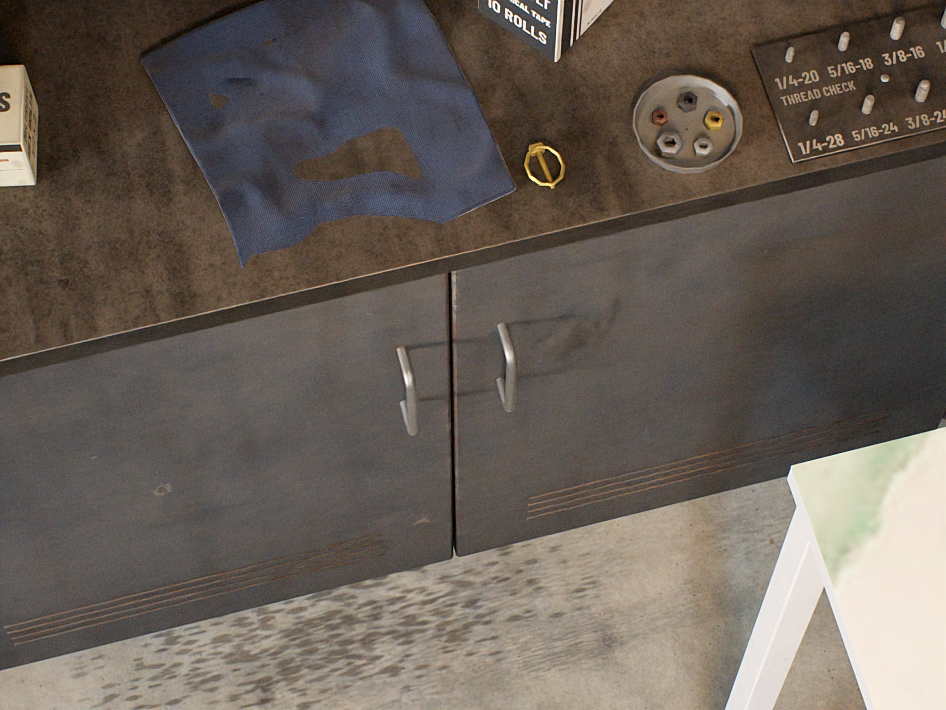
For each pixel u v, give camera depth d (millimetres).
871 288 2284
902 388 2556
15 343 1909
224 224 1955
